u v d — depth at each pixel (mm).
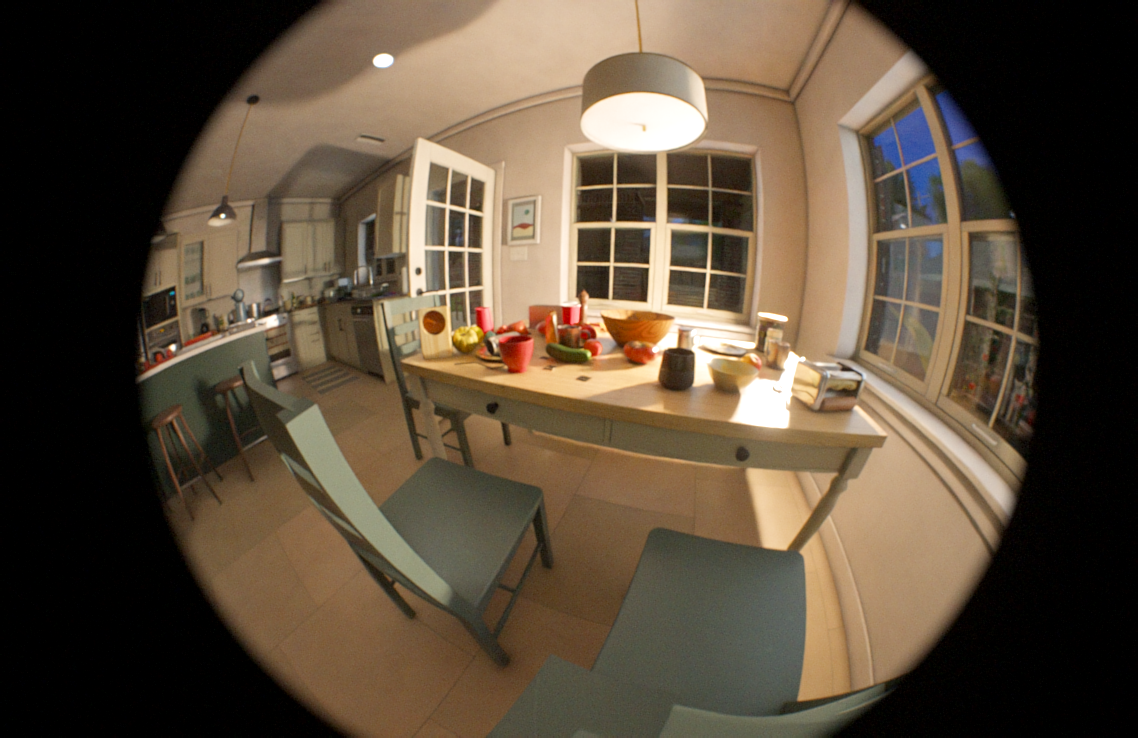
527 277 2120
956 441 237
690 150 1538
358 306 2165
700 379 733
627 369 800
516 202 1926
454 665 379
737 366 708
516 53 955
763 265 1525
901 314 632
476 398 770
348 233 2857
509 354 700
